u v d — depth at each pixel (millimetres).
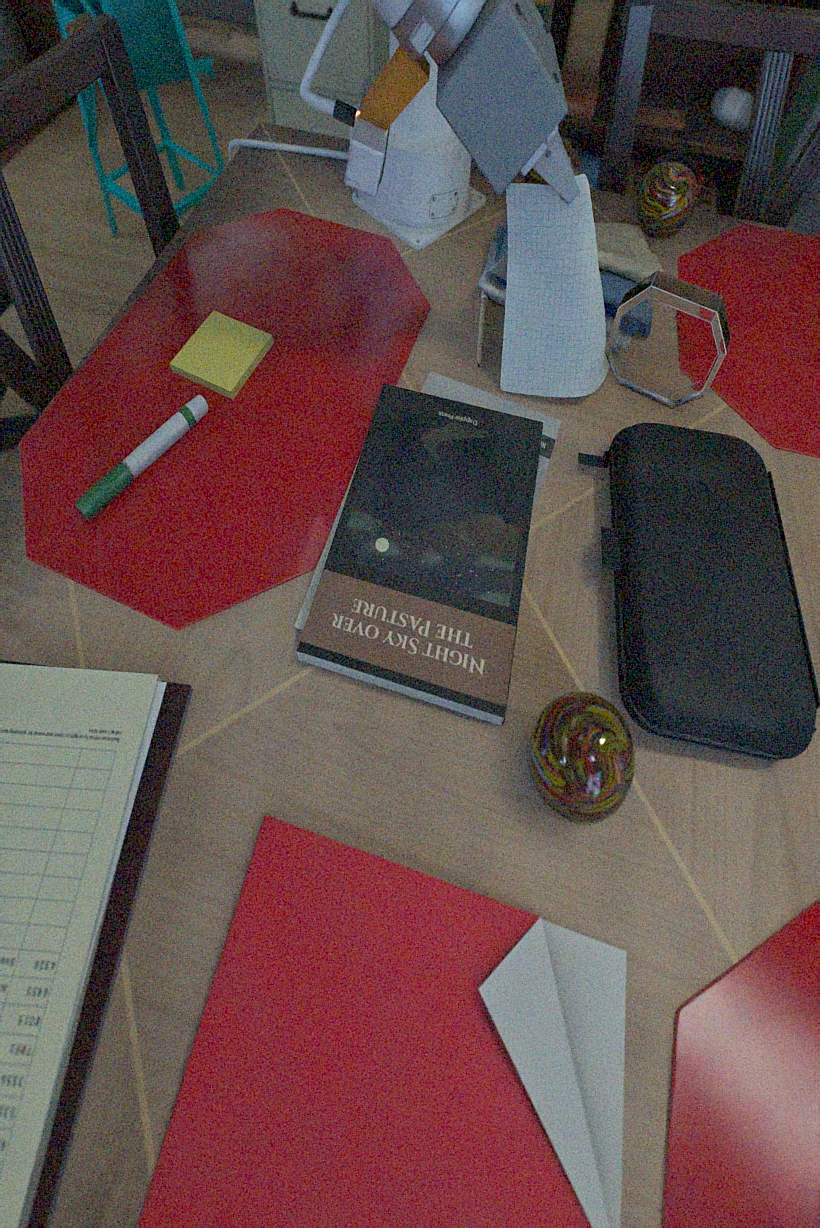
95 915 314
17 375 585
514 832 355
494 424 495
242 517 464
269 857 340
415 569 425
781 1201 275
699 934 330
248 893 331
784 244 649
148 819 350
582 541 458
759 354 561
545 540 458
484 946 319
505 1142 280
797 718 350
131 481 474
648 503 427
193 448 498
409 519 446
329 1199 270
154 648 412
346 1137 281
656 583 395
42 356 608
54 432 506
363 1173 275
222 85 2525
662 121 1813
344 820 357
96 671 380
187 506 469
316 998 307
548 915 334
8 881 321
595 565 447
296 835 346
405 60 365
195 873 343
